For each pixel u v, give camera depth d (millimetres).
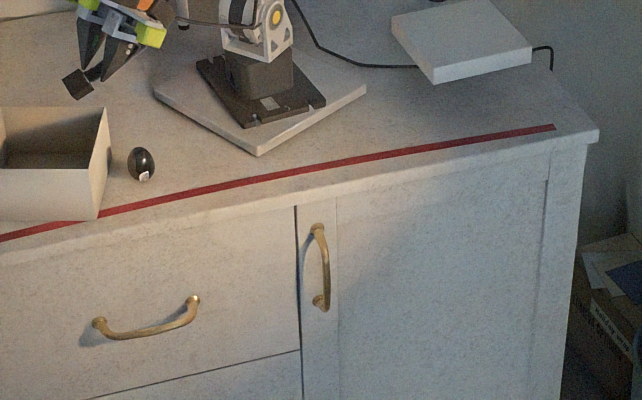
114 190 1925
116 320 1961
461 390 2272
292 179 1938
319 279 2033
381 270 2071
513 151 1992
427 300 2135
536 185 2070
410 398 2246
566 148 2036
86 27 1759
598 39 2697
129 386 2038
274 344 2078
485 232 2092
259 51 2021
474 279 2140
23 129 1959
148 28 1690
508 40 2044
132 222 1870
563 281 2190
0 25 2266
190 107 2048
